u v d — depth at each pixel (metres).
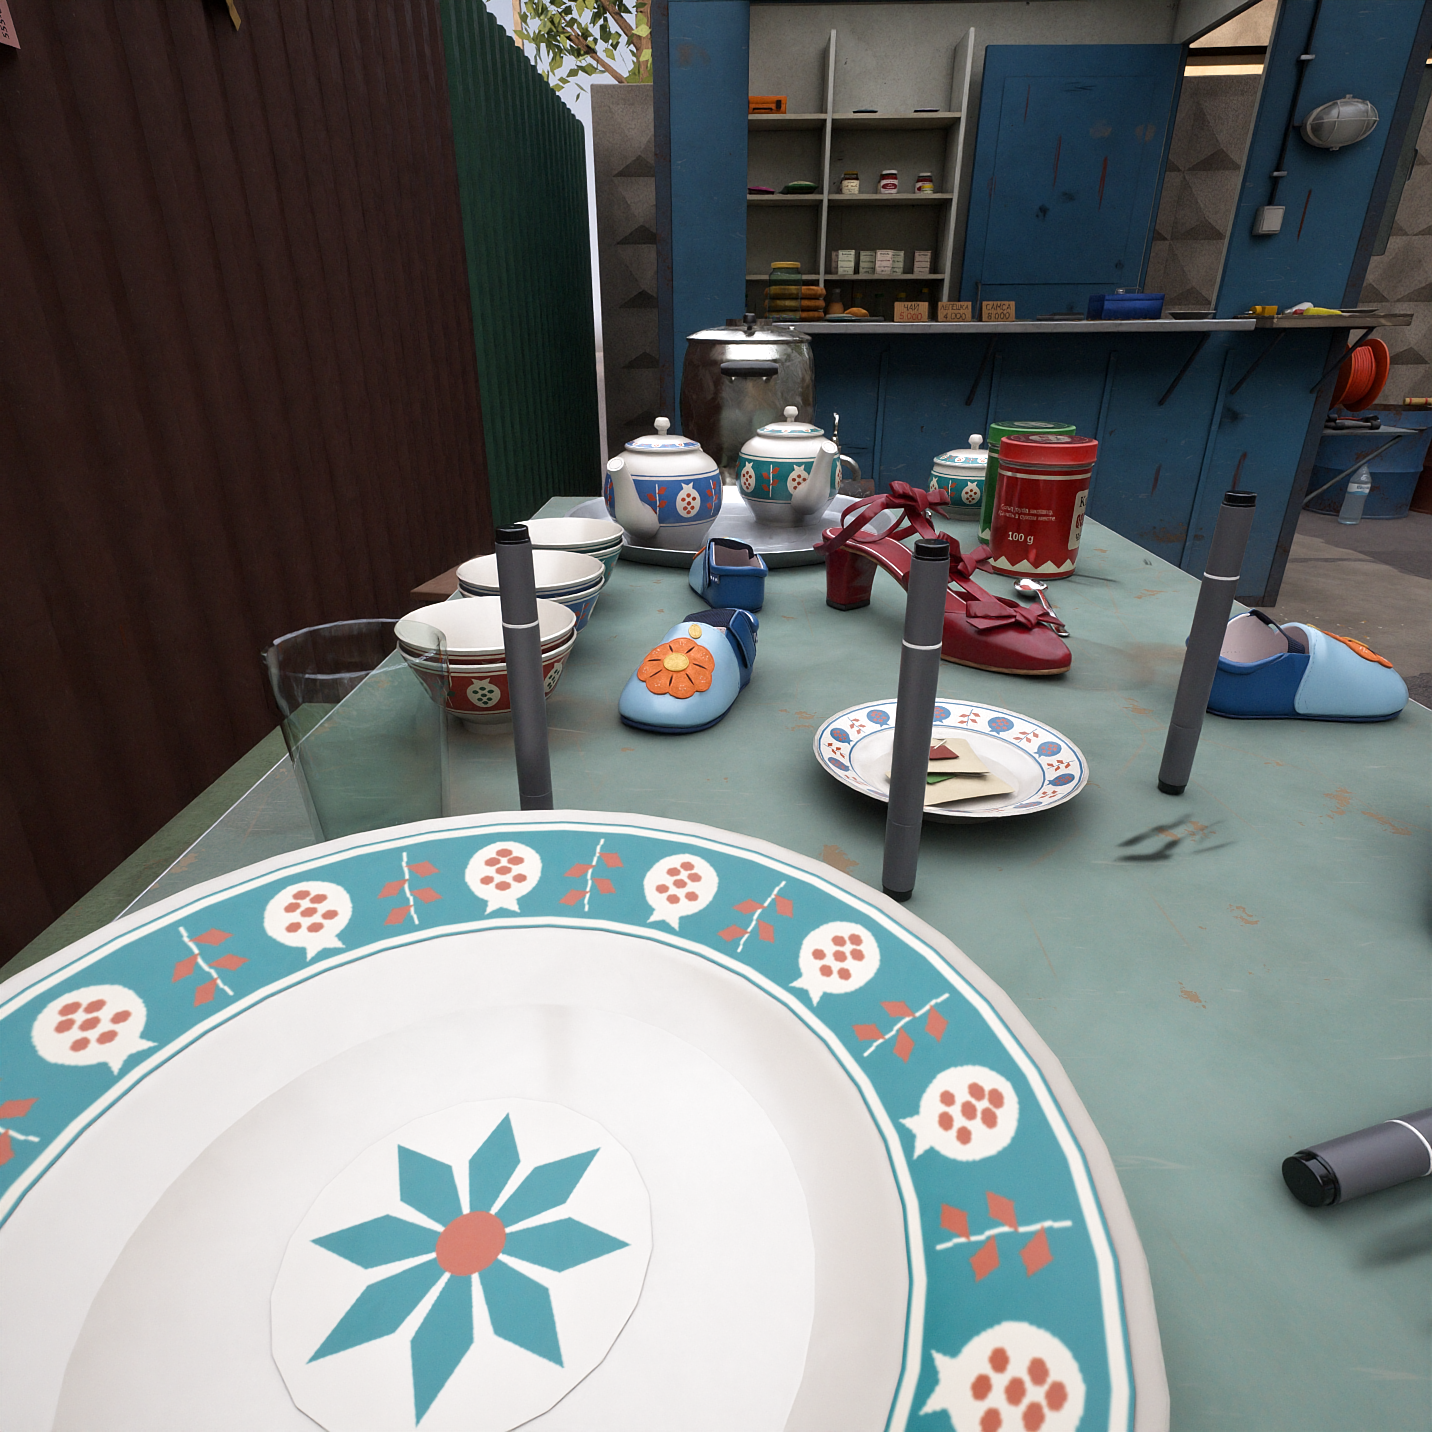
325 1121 0.278
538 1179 0.259
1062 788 0.446
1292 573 3.728
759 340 1.362
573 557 0.695
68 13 1.069
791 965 0.309
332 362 1.722
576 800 0.473
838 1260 0.233
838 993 0.295
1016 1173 0.226
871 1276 0.222
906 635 0.346
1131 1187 0.265
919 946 0.297
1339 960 0.358
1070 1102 0.236
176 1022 0.287
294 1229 0.246
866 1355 0.206
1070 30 4.075
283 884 0.333
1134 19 4.055
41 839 1.041
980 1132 0.240
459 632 0.577
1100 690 0.613
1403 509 4.703
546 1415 0.205
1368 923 0.380
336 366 1.780
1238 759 0.518
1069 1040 0.317
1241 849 0.431
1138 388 3.019
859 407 3.064
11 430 0.995
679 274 2.917
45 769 1.036
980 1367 0.191
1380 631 3.047
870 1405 0.194
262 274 1.505
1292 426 3.057
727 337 1.370
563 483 3.998
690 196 2.830
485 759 0.517
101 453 1.131
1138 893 0.398
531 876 0.351
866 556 0.734
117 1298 0.230
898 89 4.173
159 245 1.244
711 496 0.936
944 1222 0.224
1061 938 0.369
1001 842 0.436
